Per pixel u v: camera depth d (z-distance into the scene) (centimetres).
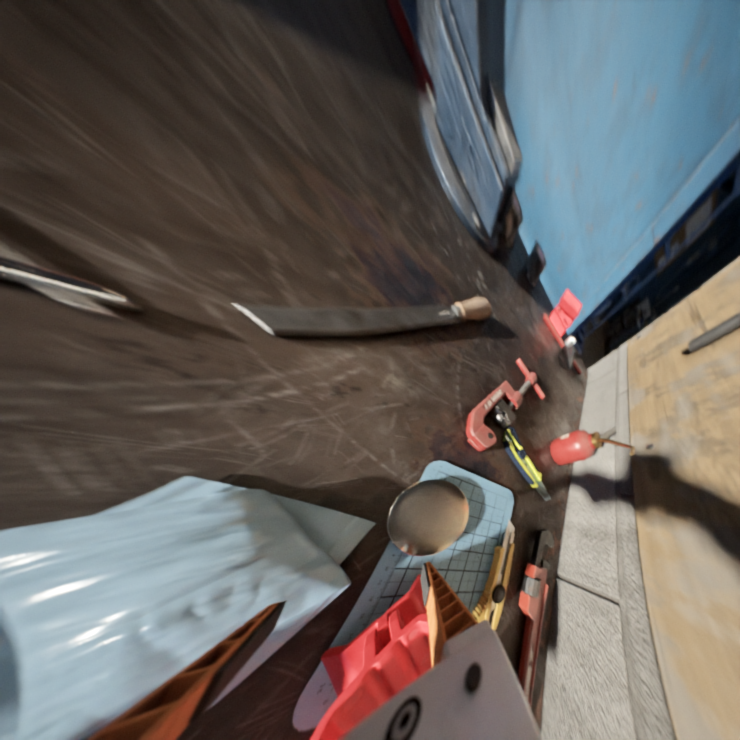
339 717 11.6
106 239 15.5
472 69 32.1
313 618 15.7
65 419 13.2
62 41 17.4
